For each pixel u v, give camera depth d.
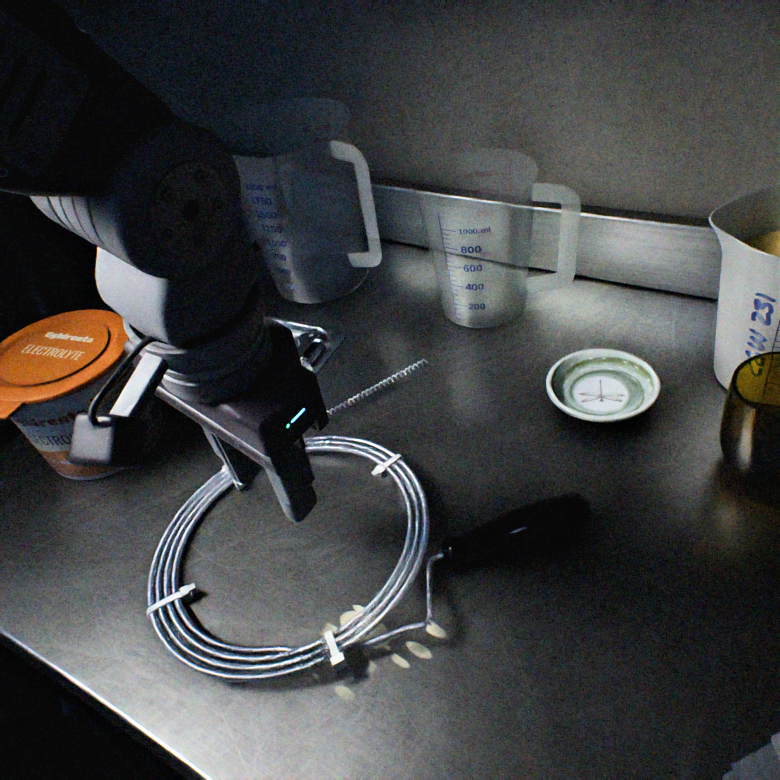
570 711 0.462
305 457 0.460
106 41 1.026
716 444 0.601
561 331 0.741
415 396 0.701
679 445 0.606
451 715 0.470
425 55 0.765
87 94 0.251
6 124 0.234
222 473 0.657
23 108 0.236
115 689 0.522
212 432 0.427
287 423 0.385
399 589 0.520
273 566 0.576
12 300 1.318
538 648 0.493
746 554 0.525
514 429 0.647
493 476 0.610
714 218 0.581
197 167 0.290
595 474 0.595
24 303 1.336
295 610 0.543
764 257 0.534
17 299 1.324
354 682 0.495
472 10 0.710
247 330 0.357
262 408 0.377
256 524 0.611
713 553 0.528
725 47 0.618
